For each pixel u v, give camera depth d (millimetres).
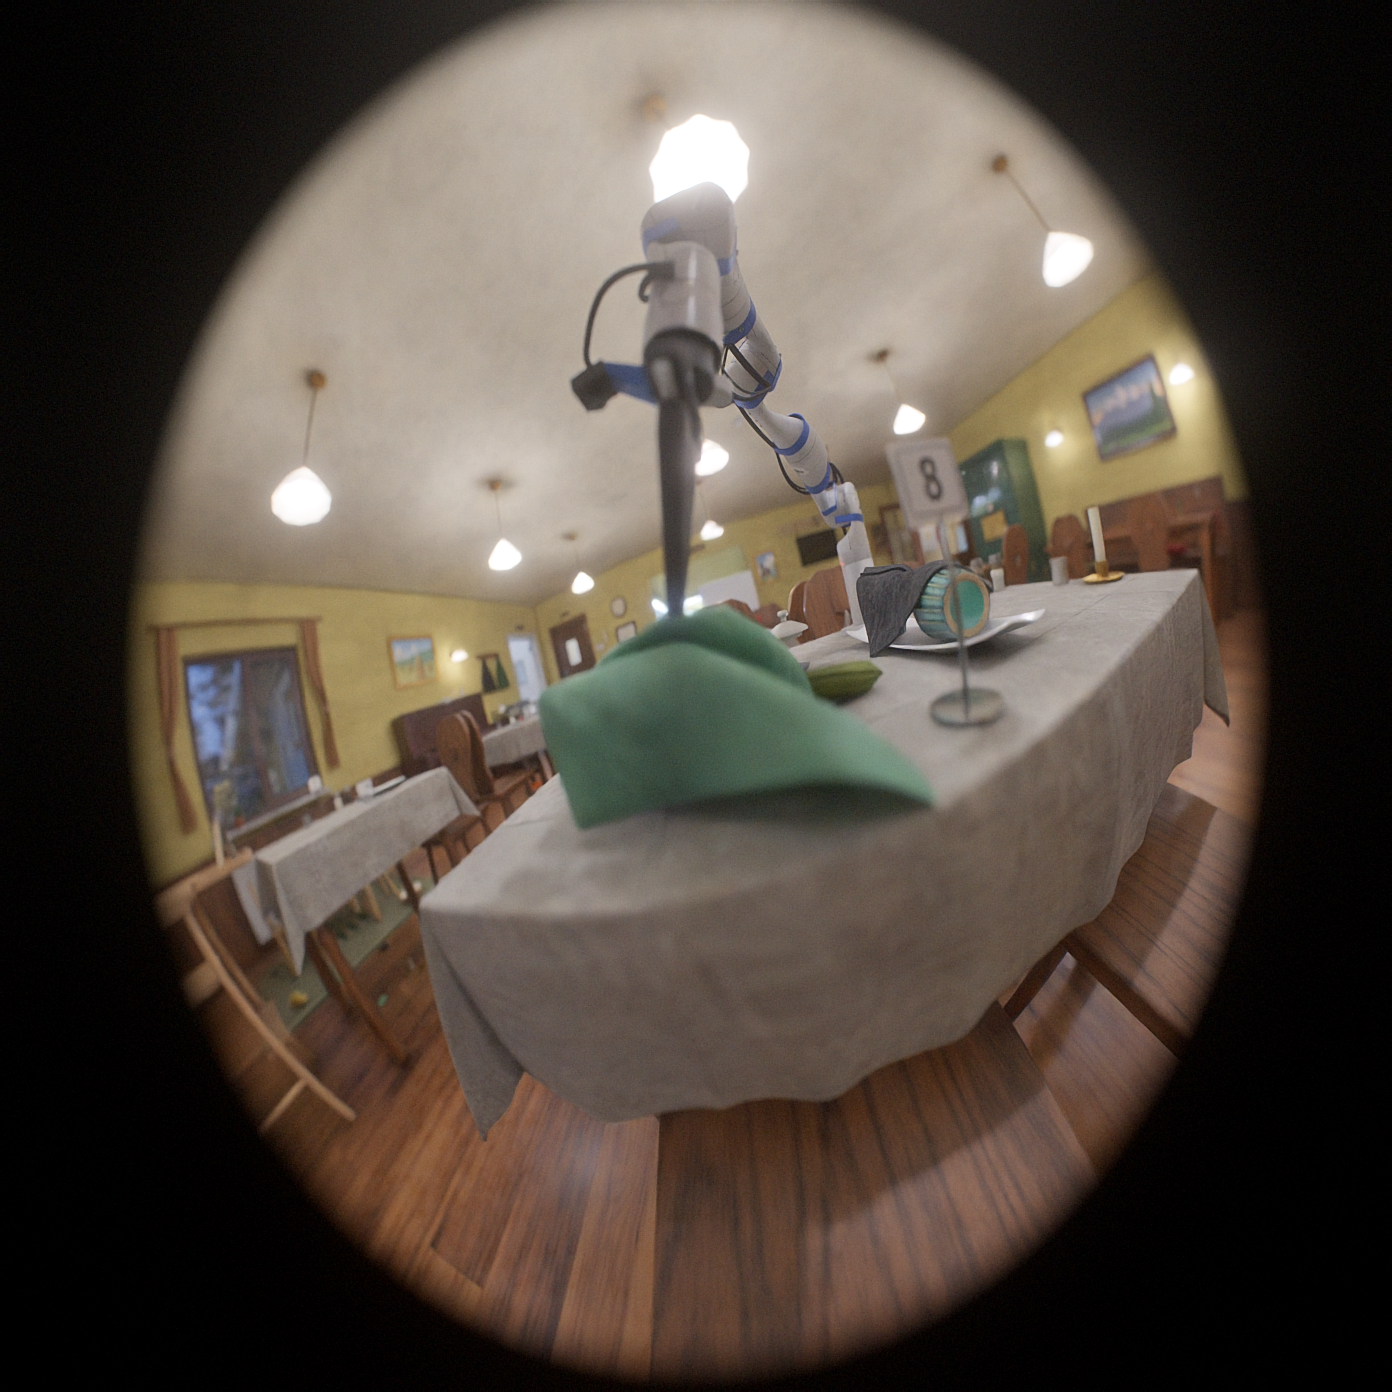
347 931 949
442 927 153
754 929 129
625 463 2897
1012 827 111
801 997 122
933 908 117
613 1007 139
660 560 6064
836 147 423
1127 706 93
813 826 150
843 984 123
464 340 956
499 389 1395
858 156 437
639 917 135
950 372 2004
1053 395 1375
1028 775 111
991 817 114
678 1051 138
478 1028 158
